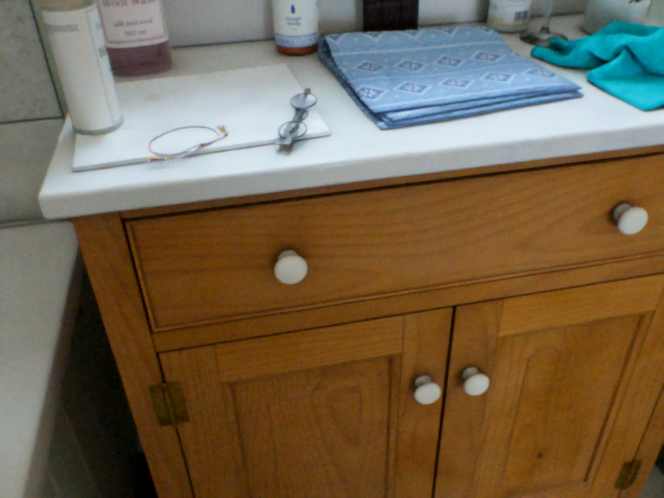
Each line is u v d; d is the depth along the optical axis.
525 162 0.588
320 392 0.713
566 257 0.670
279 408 0.712
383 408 0.759
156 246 0.558
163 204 0.513
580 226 0.650
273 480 0.788
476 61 0.694
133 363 0.627
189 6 0.759
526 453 0.867
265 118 0.587
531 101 0.606
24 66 0.789
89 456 0.827
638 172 0.625
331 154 0.533
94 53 0.531
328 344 0.668
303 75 0.693
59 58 0.528
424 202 0.592
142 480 1.194
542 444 0.863
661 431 0.903
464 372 0.736
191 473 0.740
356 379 0.716
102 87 0.548
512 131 0.563
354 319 0.655
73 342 0.827
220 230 0.563
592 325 0.752
